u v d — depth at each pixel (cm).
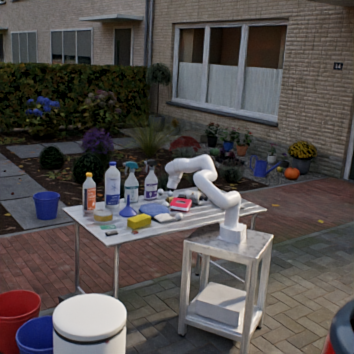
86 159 549.5
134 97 983.9
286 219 469.9
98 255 366.9
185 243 249.8
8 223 424.9
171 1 934.8
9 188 528.2
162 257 368.8
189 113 923.4
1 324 236.6
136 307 294.6
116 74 937.9
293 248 398.5
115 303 190.7
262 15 730.0
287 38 692.5
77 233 272.2
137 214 263.7
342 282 341.0
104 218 247.3
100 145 629.0
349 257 385.5
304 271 356.4
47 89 864.7
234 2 780.3
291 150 647.2
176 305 299.1
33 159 672.4
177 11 920.7
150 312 289.8
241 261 236.4
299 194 560.0
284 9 691.7
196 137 860.2
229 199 240.6
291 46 688.1
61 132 897.5
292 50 687.3
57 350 177.3
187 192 286.0
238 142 750.9
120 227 242.4
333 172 649.0
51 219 438.4
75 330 171.4
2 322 235.1
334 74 630.3
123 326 180.6
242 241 251.7
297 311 298.9
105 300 192.3
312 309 302.1
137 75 969.8
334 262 374.3
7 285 314.3
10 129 908.3
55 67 863.6
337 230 446.0
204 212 271.8
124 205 277.5
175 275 339.7
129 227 243.0
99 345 171.9
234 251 238.3
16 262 348.3
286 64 699.6
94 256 364.7
